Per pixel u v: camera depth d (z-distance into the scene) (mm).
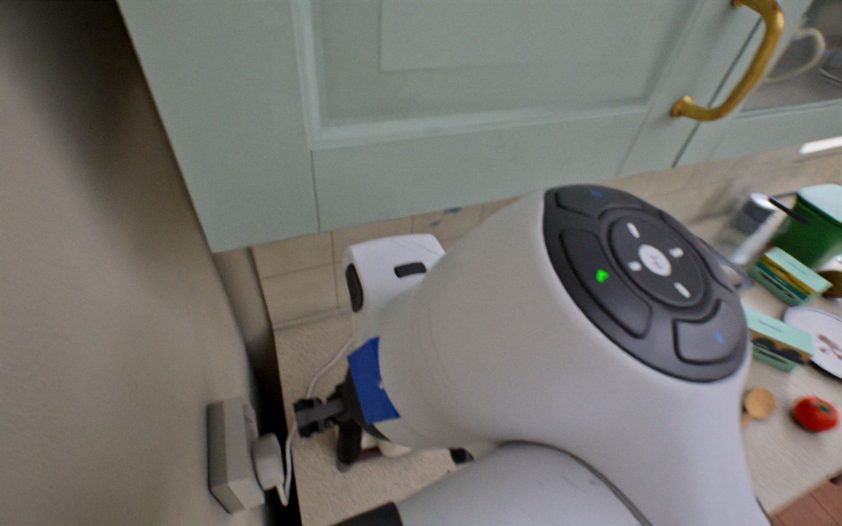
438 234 836
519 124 314
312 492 639
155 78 204
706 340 106
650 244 124
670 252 125
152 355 320
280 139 250
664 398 103
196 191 252
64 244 223
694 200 1149
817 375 892
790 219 1109
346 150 272
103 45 351
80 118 276
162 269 390
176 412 348
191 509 337
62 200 231
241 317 796
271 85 227
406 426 200
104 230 278
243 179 258
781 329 876
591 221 120
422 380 164
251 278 738
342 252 767
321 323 858
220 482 398
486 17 248
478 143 311
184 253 488
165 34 193
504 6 248
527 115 315
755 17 331
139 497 251
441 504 126
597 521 118
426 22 237
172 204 478
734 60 361
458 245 158
